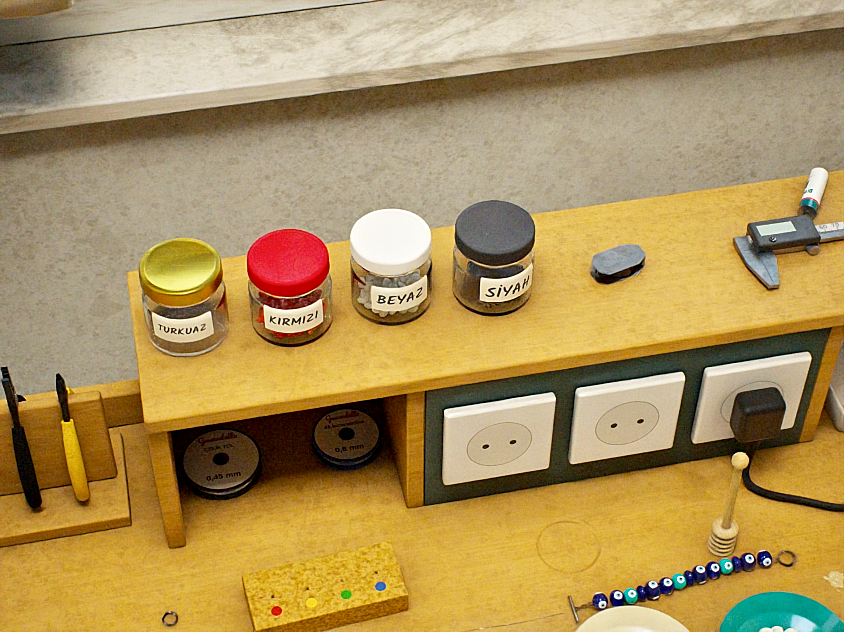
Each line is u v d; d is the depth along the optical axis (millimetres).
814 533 1226
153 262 1107
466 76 1270
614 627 1155
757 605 1164
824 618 1156
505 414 1165
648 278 1190
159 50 1231
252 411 1108
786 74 1341
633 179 1393
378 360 1132
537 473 1241
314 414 1305
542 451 1207
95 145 1242
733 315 1164
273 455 1276
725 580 1195
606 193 1398
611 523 1231
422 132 1303
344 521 1231
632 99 1325
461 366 1128
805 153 1415
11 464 1203
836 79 1358
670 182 1405
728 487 1256
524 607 1178
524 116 1314
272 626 1140
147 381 1117
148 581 1192
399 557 1208
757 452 1280
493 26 1255
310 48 1234
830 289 1184
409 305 1140
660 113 1343
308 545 1215
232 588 1188
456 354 1136
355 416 1288
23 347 1384
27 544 1214
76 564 1202
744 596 1186
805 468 1269
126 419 1289
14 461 1201
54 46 1234
